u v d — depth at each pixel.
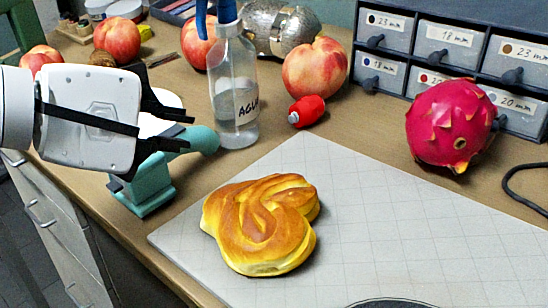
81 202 0.735
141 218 0.663
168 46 1.004
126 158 0.526
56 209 1.075
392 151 0.644
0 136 0.470
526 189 0.552
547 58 0.539
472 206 0.538
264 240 0.513
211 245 0.588
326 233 0.559
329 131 0.701
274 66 0.856
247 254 0.516
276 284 0.528
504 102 0.601
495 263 0.484
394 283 0.495
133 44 0.946
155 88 0.891
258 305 0.515
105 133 0.507
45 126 0.475
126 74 0.493
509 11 0.571
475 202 0.540
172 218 0.654
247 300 0.522
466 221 0.526
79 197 0.735
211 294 0.555
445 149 0.553
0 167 2.485
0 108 0.453
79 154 0.507
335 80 0.710
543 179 0.556
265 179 0.577
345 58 0.706
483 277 0.477
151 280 1.172
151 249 0.624
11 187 2.466
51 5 2.087
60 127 0.489
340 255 0.534
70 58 1.075
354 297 0.495
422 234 0.528
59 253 1.375
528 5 0.570
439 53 0.614
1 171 2.484
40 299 0.908
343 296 0.499
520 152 0.591
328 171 0.627
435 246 0.514
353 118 0.709
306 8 0.786
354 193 0.591
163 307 1.254
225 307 0.538
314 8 0.926
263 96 0.801
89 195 0.729
